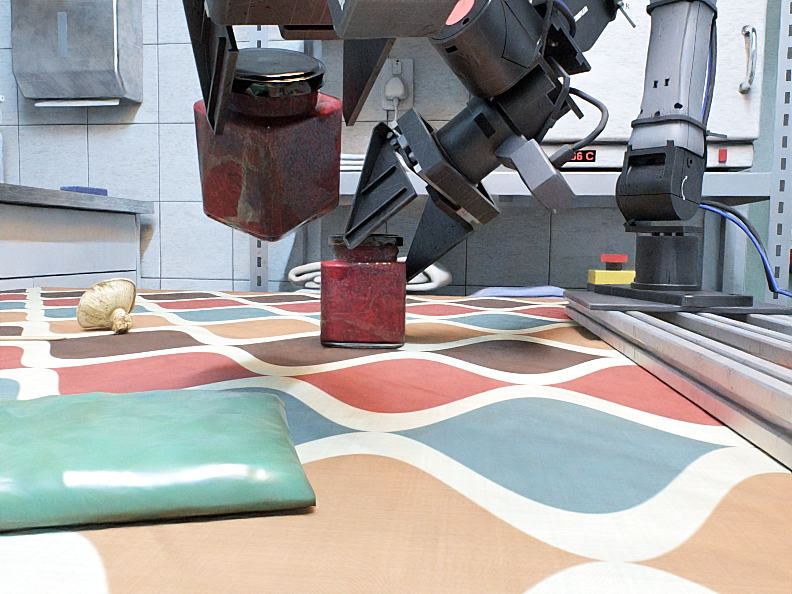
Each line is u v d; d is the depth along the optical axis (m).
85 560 0.192
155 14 1.780
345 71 0.400
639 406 0.389
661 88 0.695
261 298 1.098
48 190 1.361
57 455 0.224
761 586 0.183
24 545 0.200
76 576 0.182
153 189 1.817
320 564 0.191
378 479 0.261
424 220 0.638
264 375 0.462
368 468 0.274
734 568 0.193
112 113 1.818
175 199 1.810
